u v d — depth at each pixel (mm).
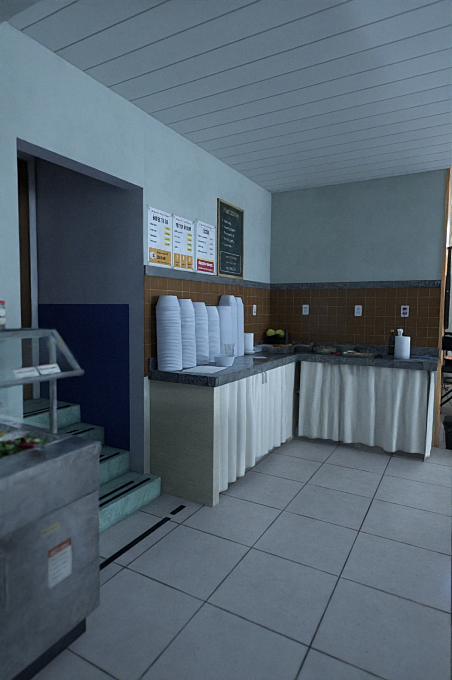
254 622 1849
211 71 2443
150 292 3091
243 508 2900
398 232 4329
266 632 1793
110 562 2270
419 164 3964
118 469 3071
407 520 2760
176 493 3063
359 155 3746
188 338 3228
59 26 2068
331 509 2899
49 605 1532
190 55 2291
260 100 2776
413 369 3777
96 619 1858
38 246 3596
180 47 2222
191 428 2963
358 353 4168
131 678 1566
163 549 2399
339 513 2844
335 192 4630
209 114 2983
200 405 2913
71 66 2387
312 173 4252
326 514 2828
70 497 1596
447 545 2472
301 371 4354
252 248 4618
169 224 3266
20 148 2262
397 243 4339
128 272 3095
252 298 4660
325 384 4242
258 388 3585
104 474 2947
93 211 3242
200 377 2870
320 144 3504
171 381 2999
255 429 3483
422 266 4234
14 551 1397
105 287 3222
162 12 1962
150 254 3079
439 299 4168
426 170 4131
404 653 1693
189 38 2147
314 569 2229
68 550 1598
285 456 3931
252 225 4592
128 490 2830
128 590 2050
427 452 3805
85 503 1664
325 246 4719
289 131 3254
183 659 1652
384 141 3430
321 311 4777
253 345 4690
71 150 2411
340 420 4216
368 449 4141
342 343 4657
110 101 2661
